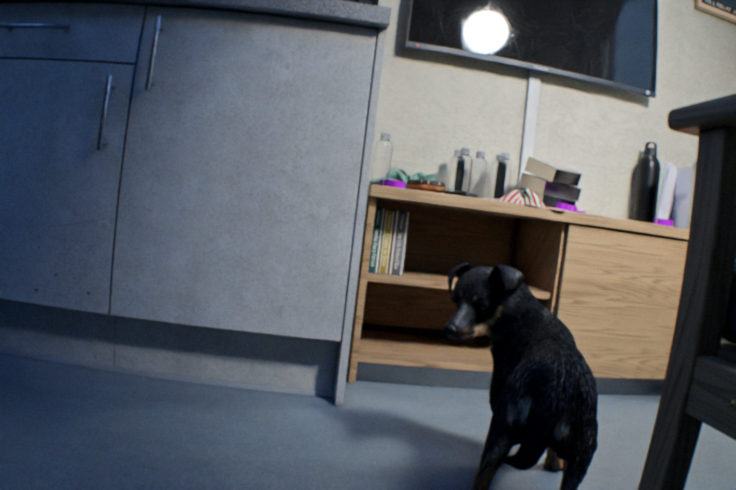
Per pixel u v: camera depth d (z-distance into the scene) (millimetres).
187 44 1320
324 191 1380
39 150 1293
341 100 1370
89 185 1315
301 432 1209
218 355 1441
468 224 2011
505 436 845
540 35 1940
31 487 766
